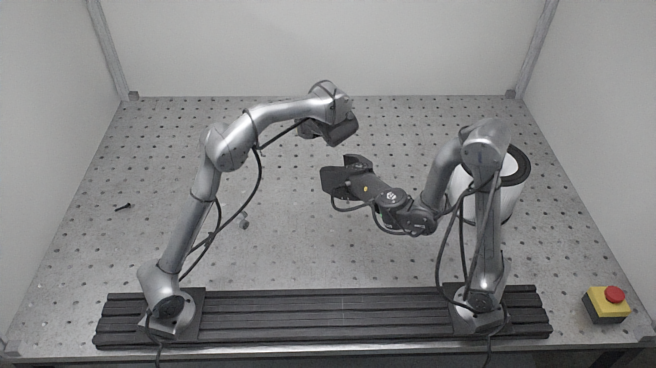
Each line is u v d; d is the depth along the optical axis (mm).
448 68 1660
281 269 1168
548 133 1545
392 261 1203
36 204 1152
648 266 1093
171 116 1617
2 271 1023
